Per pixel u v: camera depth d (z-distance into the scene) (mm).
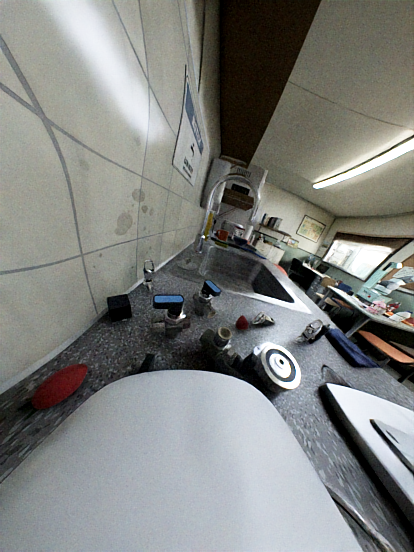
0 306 65
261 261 807
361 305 1365
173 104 148
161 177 198
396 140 971
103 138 87
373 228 2045
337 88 798
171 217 306
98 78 78
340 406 118
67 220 83
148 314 186
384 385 178
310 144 1218
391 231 1793
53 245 79
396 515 88
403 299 1499
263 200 3055
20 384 80
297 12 193
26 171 61
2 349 71
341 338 249
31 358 84
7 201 58
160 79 120
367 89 783
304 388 141
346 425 110
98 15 77
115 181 115
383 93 789
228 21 213
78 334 118
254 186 412
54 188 71
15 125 57
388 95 794
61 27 66
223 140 507
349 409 117
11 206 59
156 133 140
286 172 2043
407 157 1063
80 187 84
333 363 192
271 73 239
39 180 65
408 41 673
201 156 341
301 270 3866
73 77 69
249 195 966
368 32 663
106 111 84
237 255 782
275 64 229
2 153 56
